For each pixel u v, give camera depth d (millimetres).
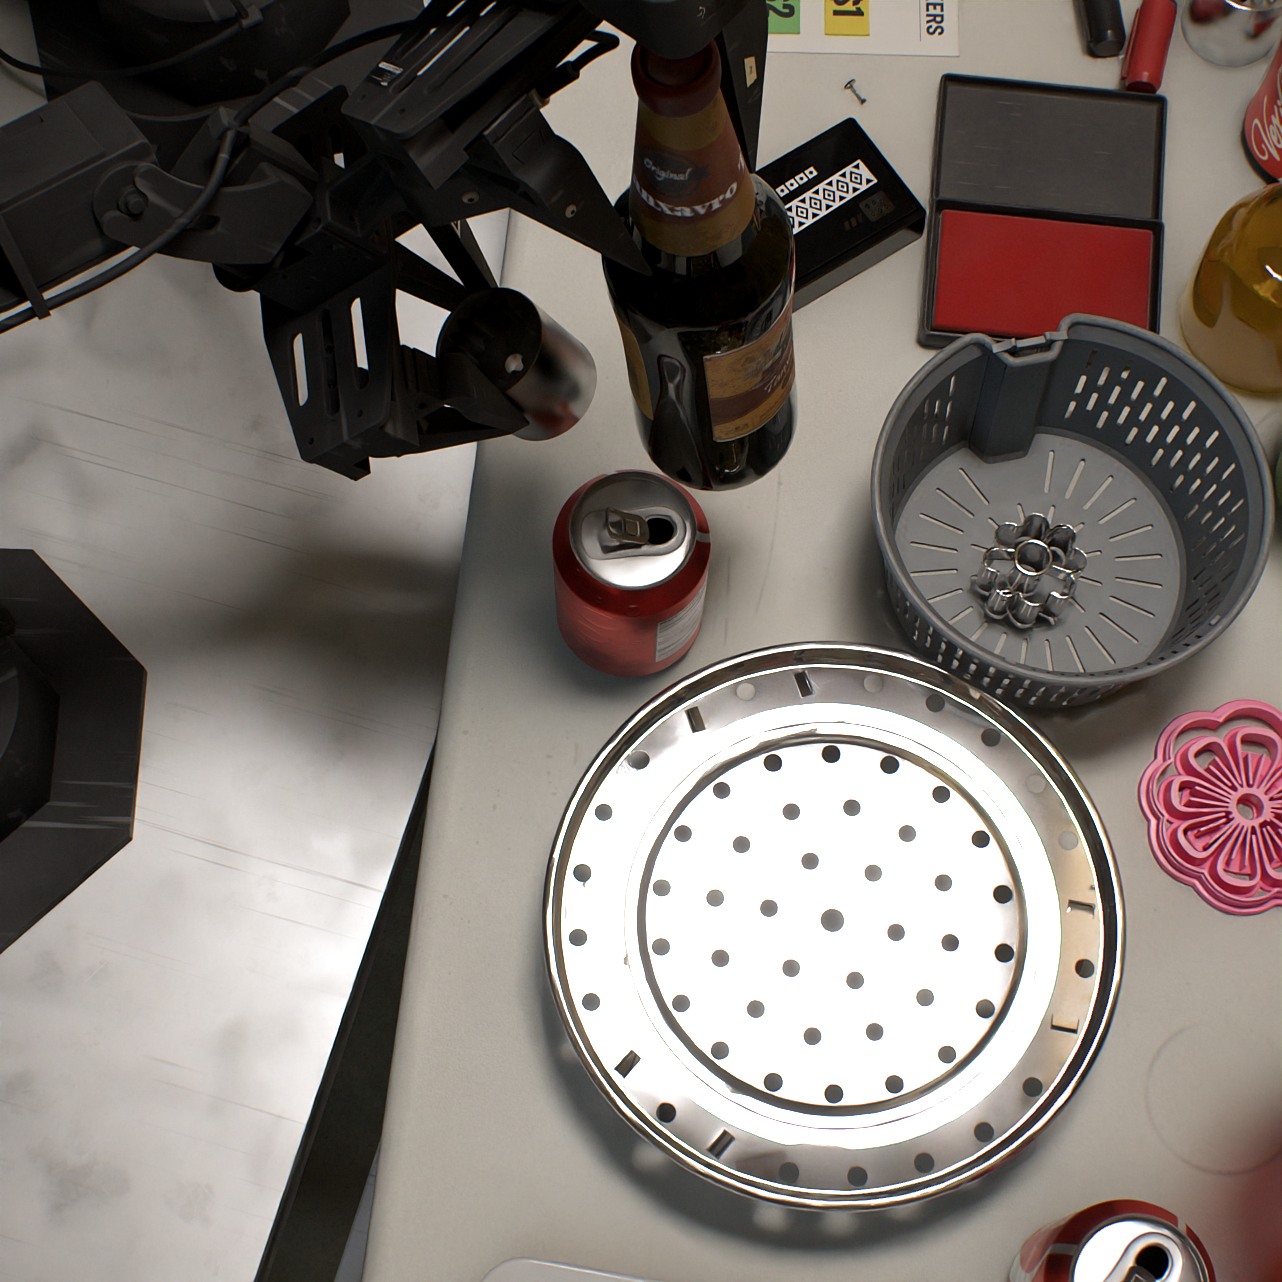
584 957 995
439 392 894
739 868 1007
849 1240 1011
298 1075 1123
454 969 1043
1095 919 1003
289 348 895
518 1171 1018
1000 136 1167
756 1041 985
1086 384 1079
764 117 1171
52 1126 1114
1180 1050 1038
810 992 992
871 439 1121
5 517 1204
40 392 1225
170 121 851
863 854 1010
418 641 1188
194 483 1211
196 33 1207
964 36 1187
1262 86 1131
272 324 905
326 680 1181
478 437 954
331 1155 1745
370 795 1164
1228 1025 1041
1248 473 1027
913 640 1082
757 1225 1013
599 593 988
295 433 881
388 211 843
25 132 805
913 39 1185
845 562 1103
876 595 1098
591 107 1172
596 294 1141
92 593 1193
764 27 781
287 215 837
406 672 1183
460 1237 1009
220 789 1164
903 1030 988
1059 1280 908
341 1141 1748
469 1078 1029
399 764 1169
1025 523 1080
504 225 1257
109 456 1215
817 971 994
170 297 1242
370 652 1186
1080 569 1066
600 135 1167
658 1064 982
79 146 794
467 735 1075
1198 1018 1042
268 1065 1124
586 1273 988
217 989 1134
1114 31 1168
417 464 1216
